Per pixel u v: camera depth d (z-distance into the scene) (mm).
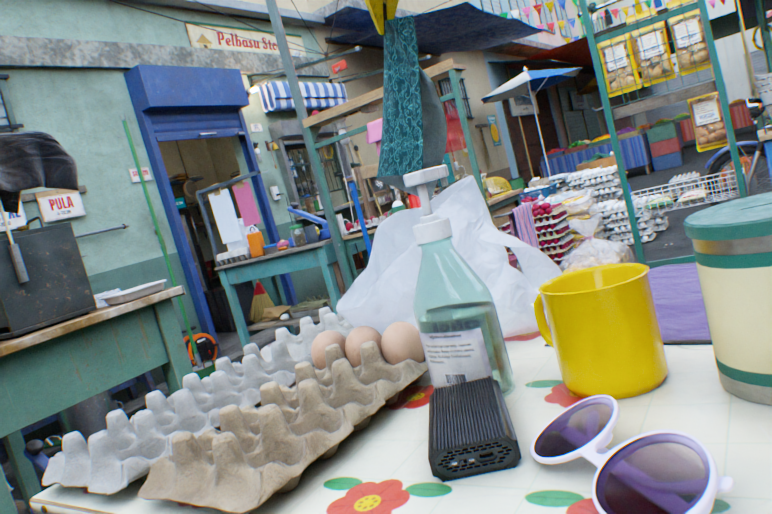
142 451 546
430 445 399
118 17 4551
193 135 4854
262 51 5823
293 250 3336
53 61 4006
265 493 393
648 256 4097
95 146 4227
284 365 706
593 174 5248
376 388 515
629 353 423
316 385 502
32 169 1092
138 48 4602
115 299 1188
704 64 2218
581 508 316
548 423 401
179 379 1257
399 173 675
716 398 392
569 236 4335
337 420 486
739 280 356
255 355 677
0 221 3590
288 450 454
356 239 3126
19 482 1853
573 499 326
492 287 625
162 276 4503
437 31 6525
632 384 425
